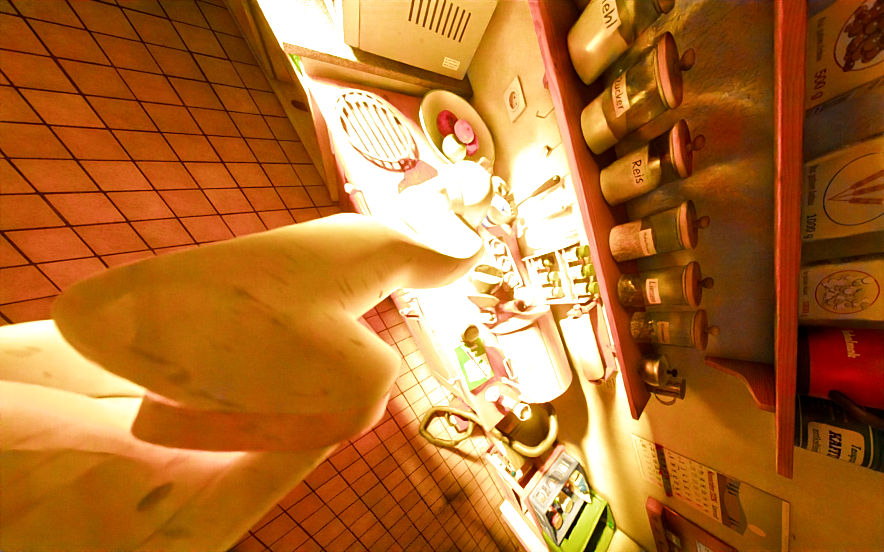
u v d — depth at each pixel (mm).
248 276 117
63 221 705
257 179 975
